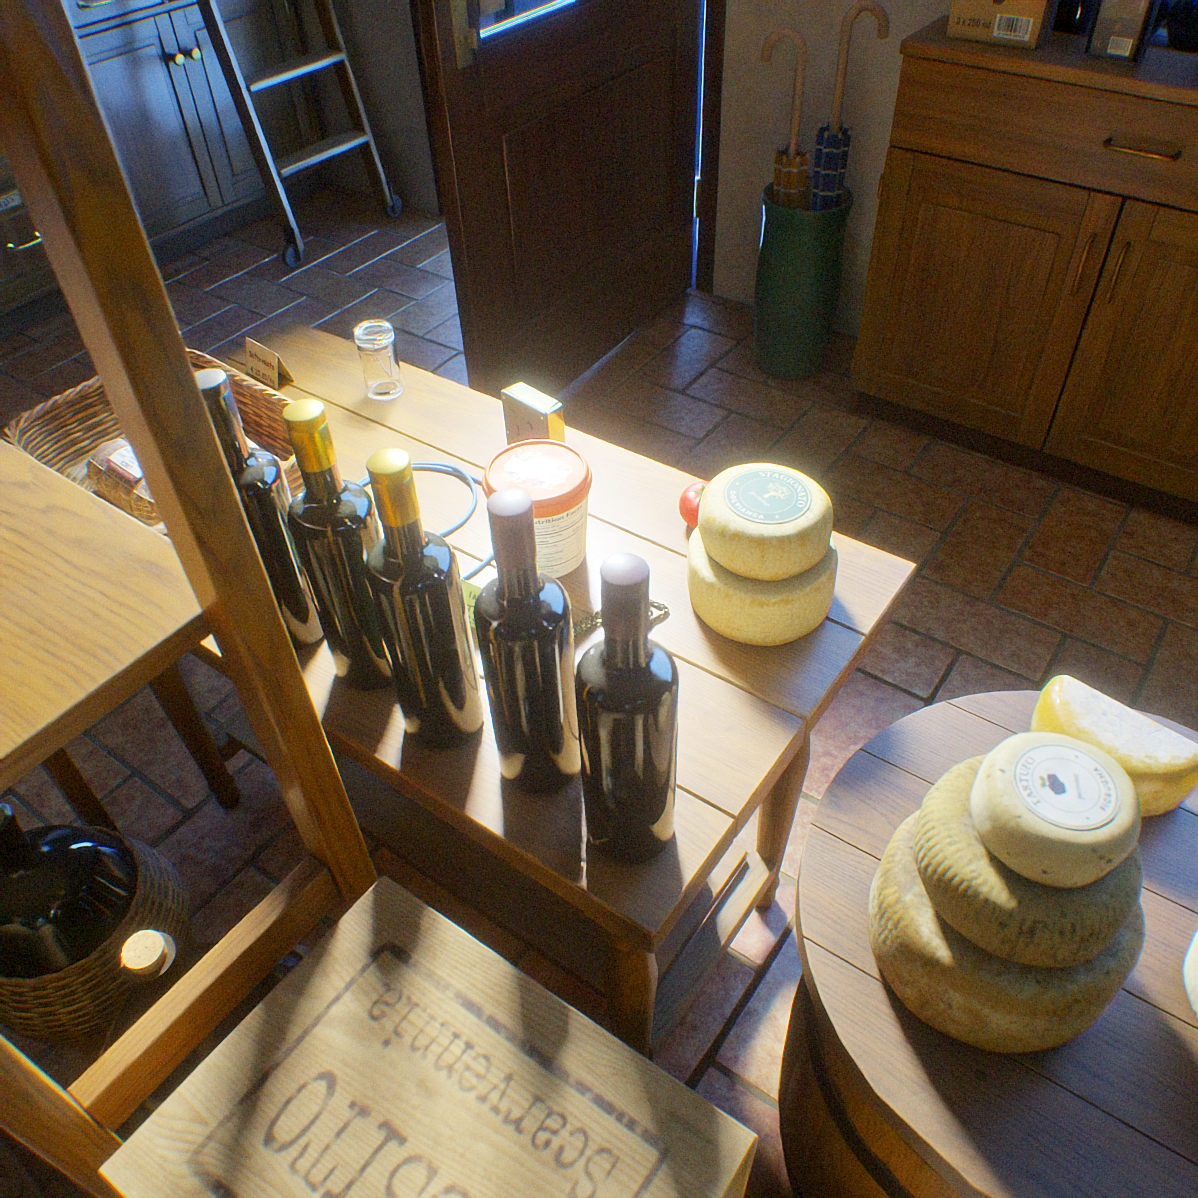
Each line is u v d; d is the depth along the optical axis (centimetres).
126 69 280.5
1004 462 231.0
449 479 119.5
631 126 237.7
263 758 153.9
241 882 157.2
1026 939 63.5
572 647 77.4
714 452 236.6
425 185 336.1
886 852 75.6
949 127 191.0
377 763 90.3
